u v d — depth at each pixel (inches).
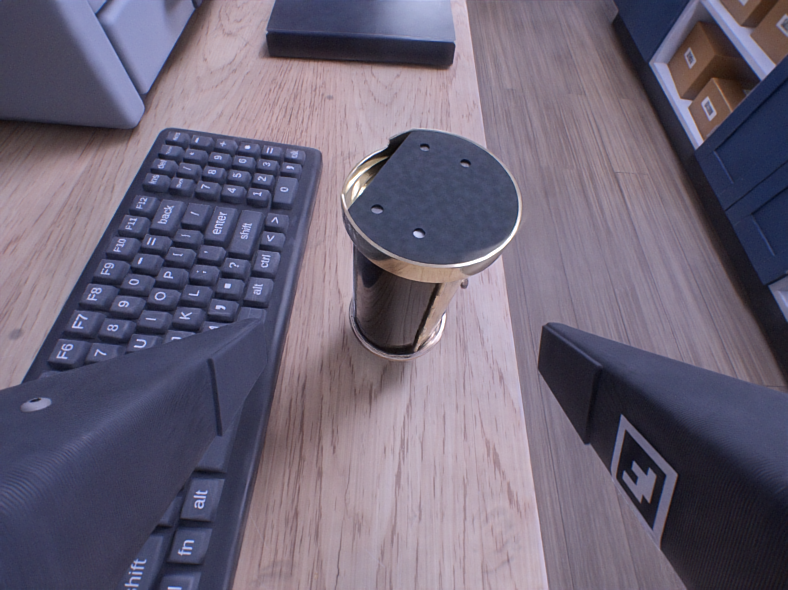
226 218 9.46
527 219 49.80
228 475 6.98
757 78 54.33
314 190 10.67
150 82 11.91
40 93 10.48
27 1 8.52
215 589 6.18
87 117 11.11
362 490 7.48
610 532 32.78
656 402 2.35
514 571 7.00
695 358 41.52
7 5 8.60
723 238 49.79
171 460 2.54
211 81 13.45
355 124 12.84
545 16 77.06
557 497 33.84
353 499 7.39
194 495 6.57
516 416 8.39
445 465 7.80
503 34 72.47
